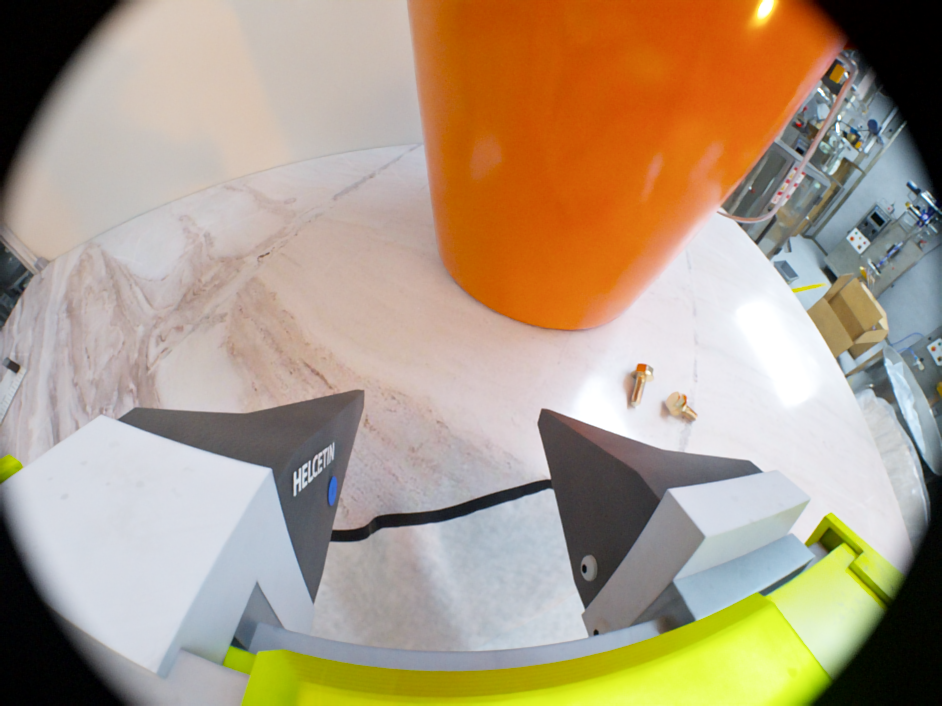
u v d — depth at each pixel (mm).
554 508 157
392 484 165
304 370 196
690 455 59
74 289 214
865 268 1554
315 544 50
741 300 279
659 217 123
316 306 224
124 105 169
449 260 224
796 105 63
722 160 90
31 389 140
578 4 55
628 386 209
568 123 95
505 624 117
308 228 271
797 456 183
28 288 208
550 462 88
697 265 298
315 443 52
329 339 210
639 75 69
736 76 56
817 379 233
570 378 209
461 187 154
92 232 262
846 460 179
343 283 237
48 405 139
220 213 286
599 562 53
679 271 287
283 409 61
